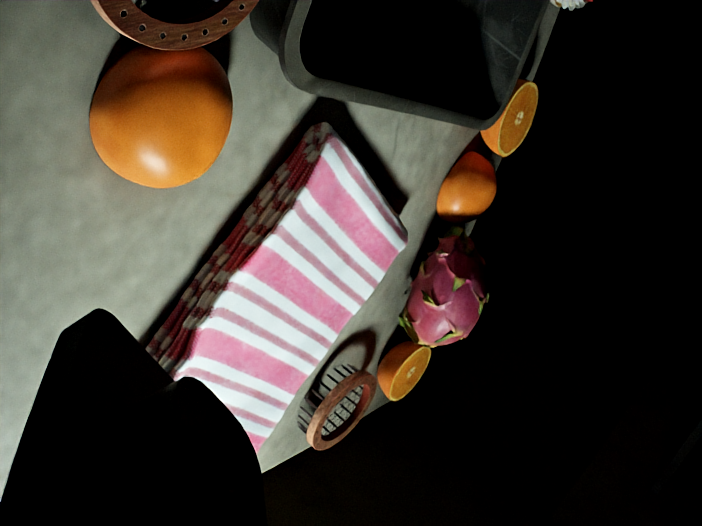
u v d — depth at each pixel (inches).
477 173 19.97
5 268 9.41
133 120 8.94
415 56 14.97
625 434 53.98
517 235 58.91
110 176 10.22
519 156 57.33
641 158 49.29
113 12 7.51
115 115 8.92
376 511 56.95
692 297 48.02
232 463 2.31
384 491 59.78
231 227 13.42
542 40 20.47
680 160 46.91
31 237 9.55
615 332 53.49
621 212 51.41
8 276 9.54
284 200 13.25
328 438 21.88
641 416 52.67
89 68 8.78
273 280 14.93
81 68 8.67
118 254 11.29
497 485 64.89
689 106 45.44
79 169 9.64
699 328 47.91
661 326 50.35
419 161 18.27
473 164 20.03
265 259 13.95
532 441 61.15
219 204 12.74
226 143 11.97
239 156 12.44
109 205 10.53
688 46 44.32
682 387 45.07
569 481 58.74
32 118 8.46
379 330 22.61
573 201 54.39
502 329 61.72
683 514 50.39
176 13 9.44
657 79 46.90
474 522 59.06
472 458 66.67
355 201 15.55
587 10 49.82
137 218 11.21
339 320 18.12
